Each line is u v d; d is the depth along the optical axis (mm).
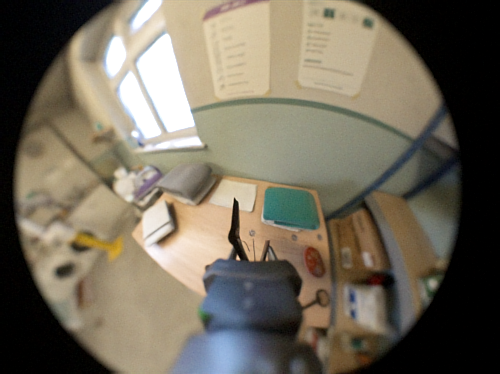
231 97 265
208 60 174
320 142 283
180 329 379
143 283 642
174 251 302
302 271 225
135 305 439
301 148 333
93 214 739
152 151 670
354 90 117
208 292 54
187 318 469
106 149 1034
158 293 601
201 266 267
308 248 258
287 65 148
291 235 315
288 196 333
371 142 182
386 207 202
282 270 73
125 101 471
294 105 229
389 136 128
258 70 179
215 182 562
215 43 130
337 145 260
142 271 740
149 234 301
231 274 75
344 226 443
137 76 282
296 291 63
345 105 159
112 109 420
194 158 587
